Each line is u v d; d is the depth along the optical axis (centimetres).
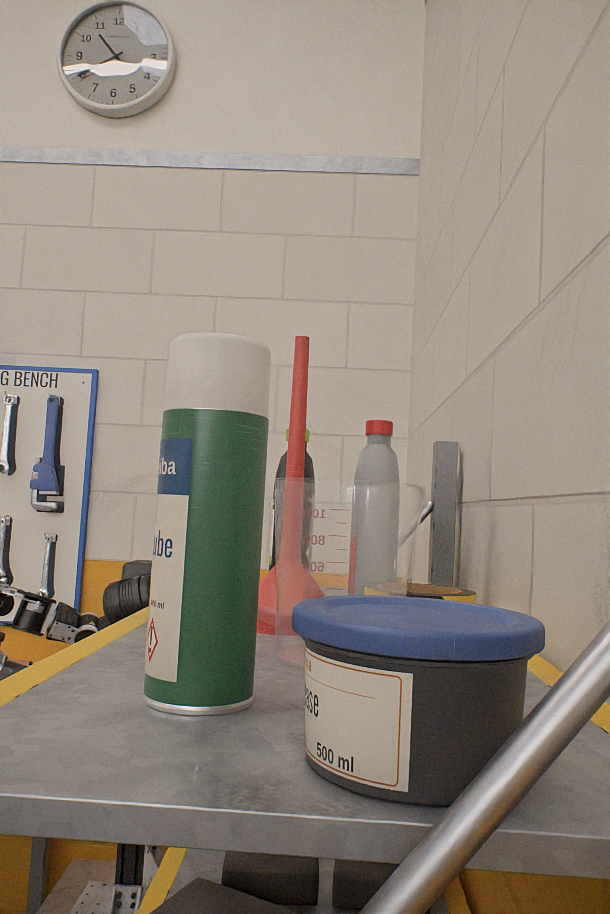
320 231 206.5
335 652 29.6
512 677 29.6
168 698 38.9
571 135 63.5
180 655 38.9
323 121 209.1
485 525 91.5
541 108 74.2
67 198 210.4
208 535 39.4
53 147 211.4
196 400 40.1
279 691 44.7
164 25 208.3
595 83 57.8
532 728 24.2
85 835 27.0
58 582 199.6
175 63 211.2
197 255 207.4
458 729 28.2
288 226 207.0
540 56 75.7
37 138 212.2
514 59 88.2
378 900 24.2
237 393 40.4
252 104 210.4
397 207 206.2
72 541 200.3
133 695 42.0
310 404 202.6
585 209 58.7
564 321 62.8
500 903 74.6
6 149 211.9
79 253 208.9
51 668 47.7
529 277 75.6
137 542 201.4
